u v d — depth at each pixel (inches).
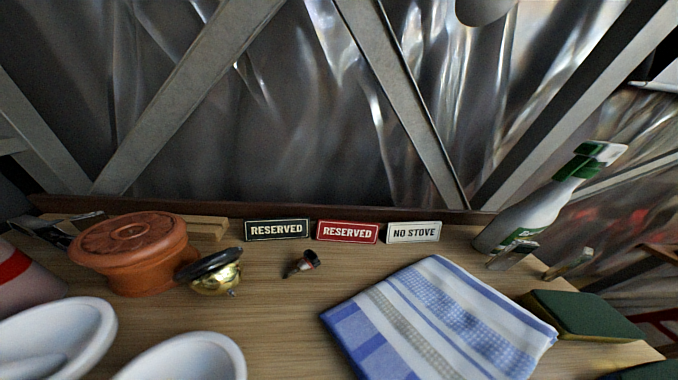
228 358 7.23
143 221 10.10
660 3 11.05
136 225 9.88
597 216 86.79
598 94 13.96
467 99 26.41
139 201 14.47
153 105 12.21
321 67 23.12
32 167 15.16
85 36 59.45
